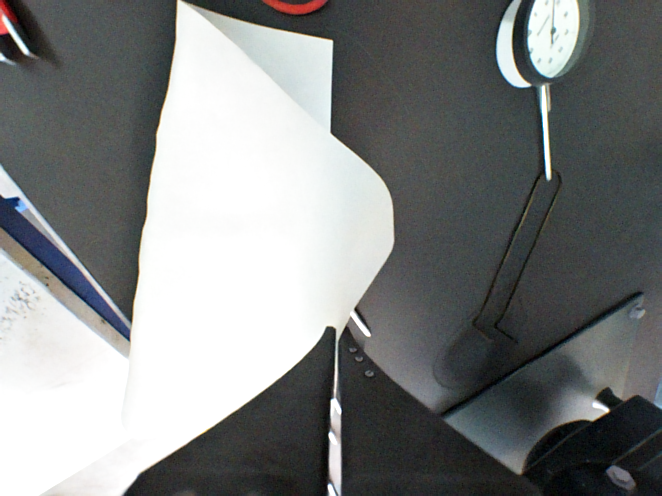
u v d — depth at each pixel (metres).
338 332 0.101
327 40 0.141
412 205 0.191
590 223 0.264
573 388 0.355
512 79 0.176
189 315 0.140
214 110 0.112
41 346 0.188
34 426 0.203
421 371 0.252
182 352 0.146
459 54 0.167
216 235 0.134
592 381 0.368
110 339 0.204
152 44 0.120
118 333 0.214
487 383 0.295
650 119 0.245
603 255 0.290
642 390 0.460
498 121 0.192
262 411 0.058
